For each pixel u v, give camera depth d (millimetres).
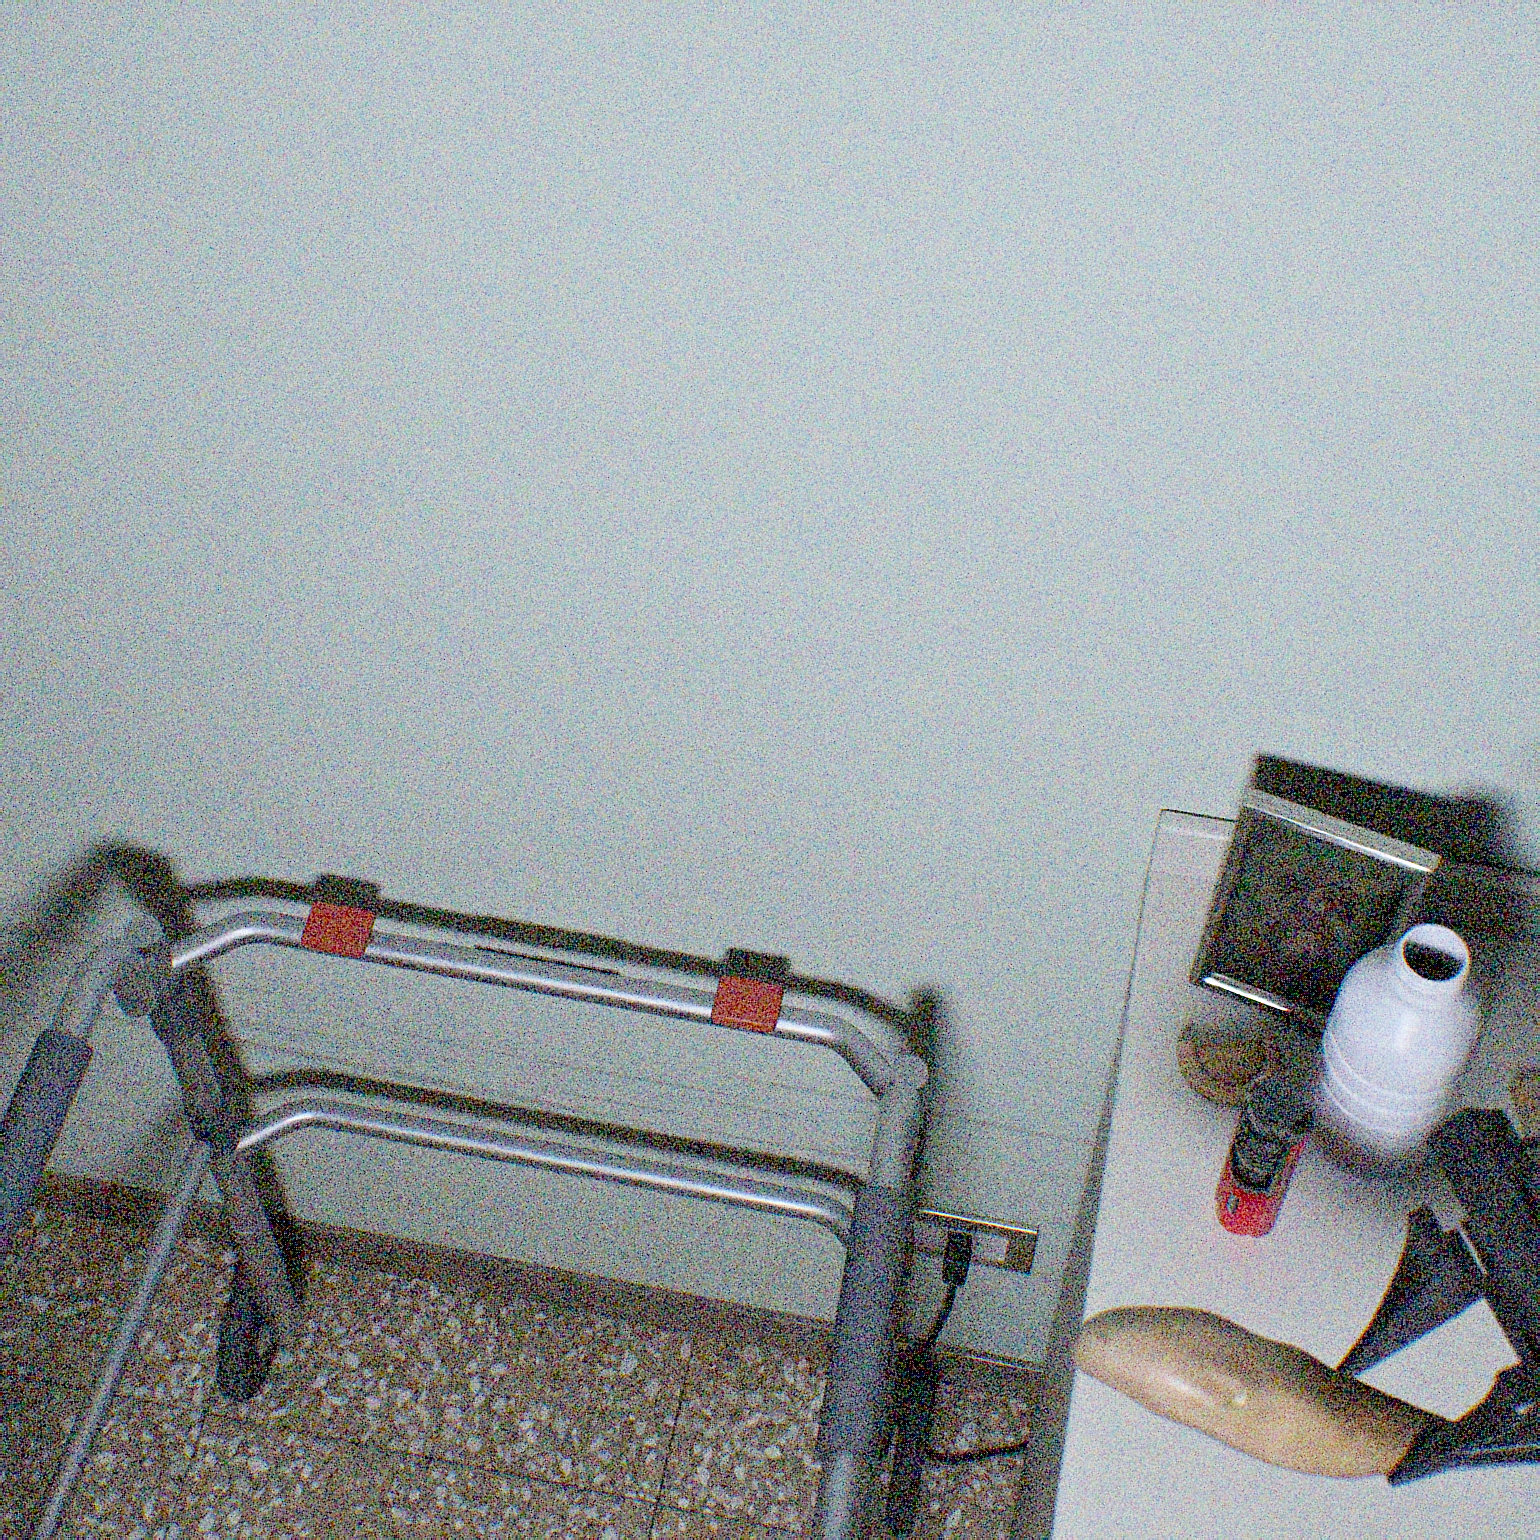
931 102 1235
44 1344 2470
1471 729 1531
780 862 1796
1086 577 1489
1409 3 1140
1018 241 1294
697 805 1760
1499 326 1278
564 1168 2099
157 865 1972
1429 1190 1573
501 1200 2338
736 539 1525
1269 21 1161
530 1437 2424
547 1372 2456
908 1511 2298
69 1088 1711
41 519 1646
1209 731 1582
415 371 1462
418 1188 2352
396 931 1981
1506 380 1305
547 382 1447
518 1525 2383
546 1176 2279
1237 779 1615
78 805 1923
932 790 1690
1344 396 1335
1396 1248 1554
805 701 1640
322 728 1775
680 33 1232
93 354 1507
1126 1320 1292
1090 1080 1953
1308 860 1554
